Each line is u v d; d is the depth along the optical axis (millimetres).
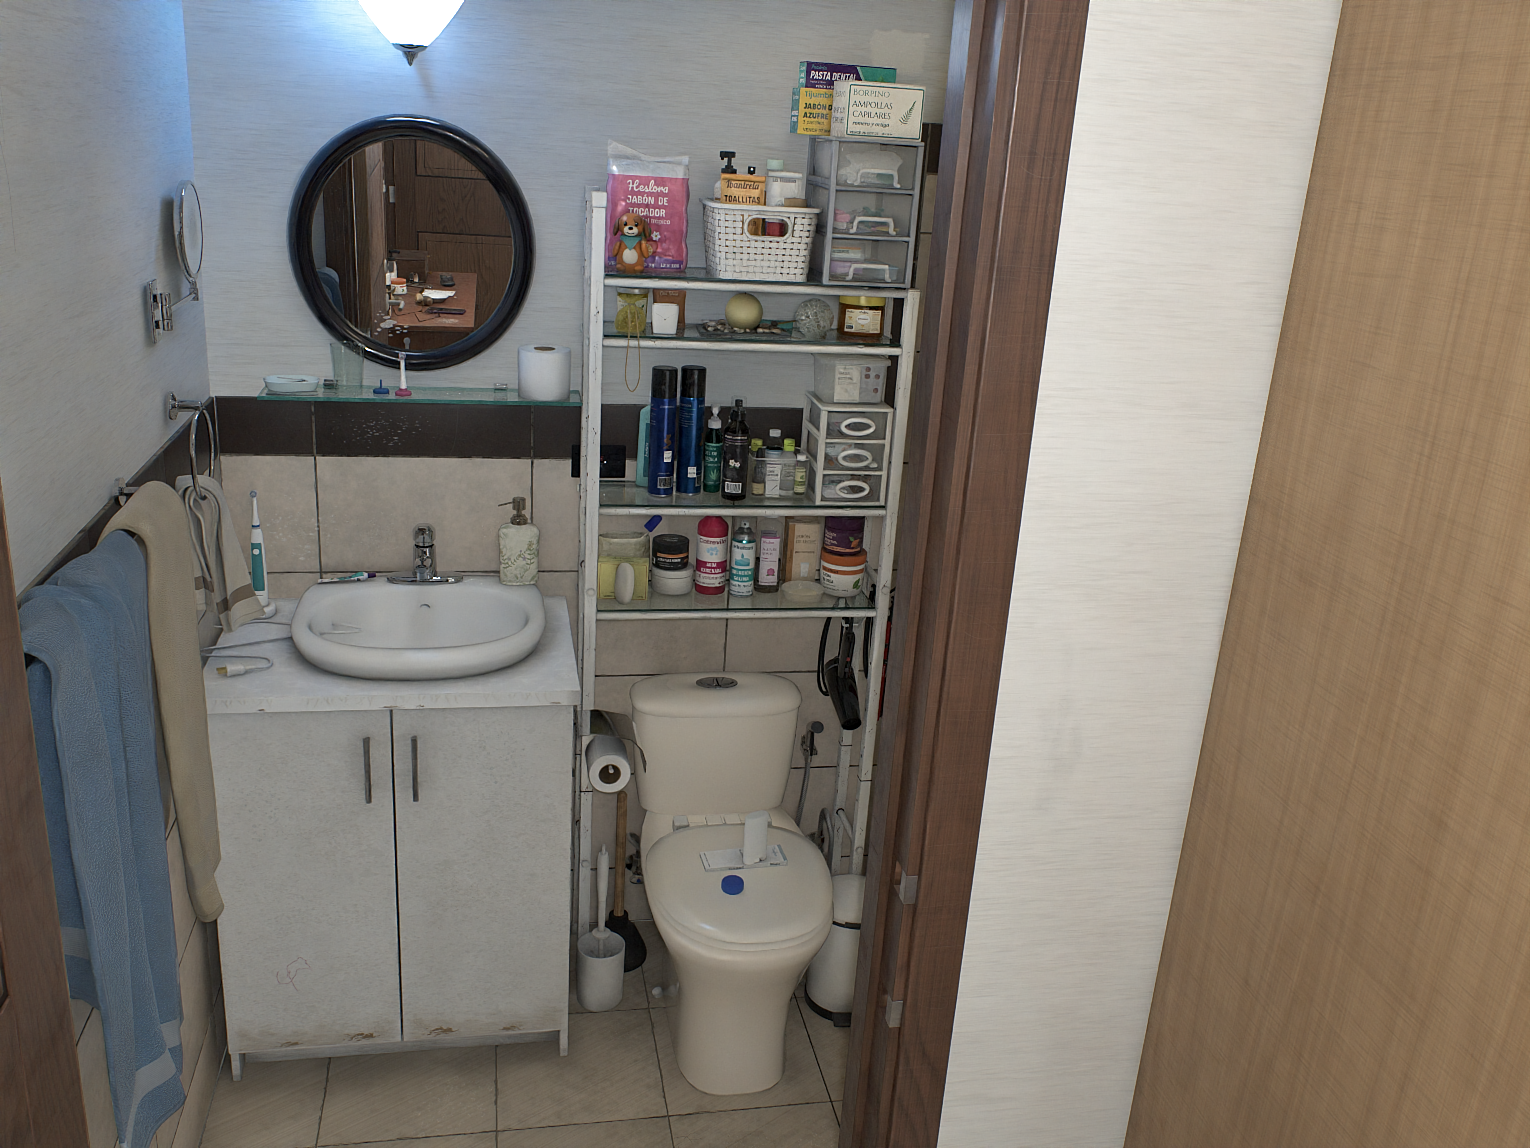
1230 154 1115
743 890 2512
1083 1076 1433
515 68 2481
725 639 2953
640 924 3140
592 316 2446
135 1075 1592
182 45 2341
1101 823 1323
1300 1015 1136
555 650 2548
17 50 1522
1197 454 1205
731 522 2862
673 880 2535
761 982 2447
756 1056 2590
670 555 2728
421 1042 2665
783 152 2629
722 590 2782
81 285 1761
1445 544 961
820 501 2670
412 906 2480
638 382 2506
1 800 1001
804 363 2783
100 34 1847
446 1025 2582
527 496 2753
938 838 1275
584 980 2803
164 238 2211
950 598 1201
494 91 2487
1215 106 1098
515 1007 2599
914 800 1269
